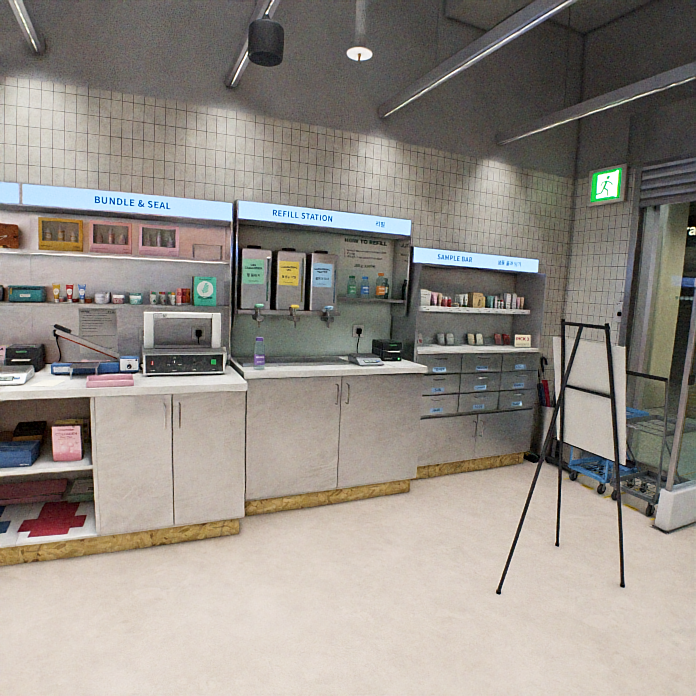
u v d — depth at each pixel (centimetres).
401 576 225.8
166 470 231.7
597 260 391.3
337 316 332.8
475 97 355.9
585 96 395.7
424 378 330.4
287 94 298.7
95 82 254.2
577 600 210.0
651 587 219.8
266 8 198.8
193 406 232.8
